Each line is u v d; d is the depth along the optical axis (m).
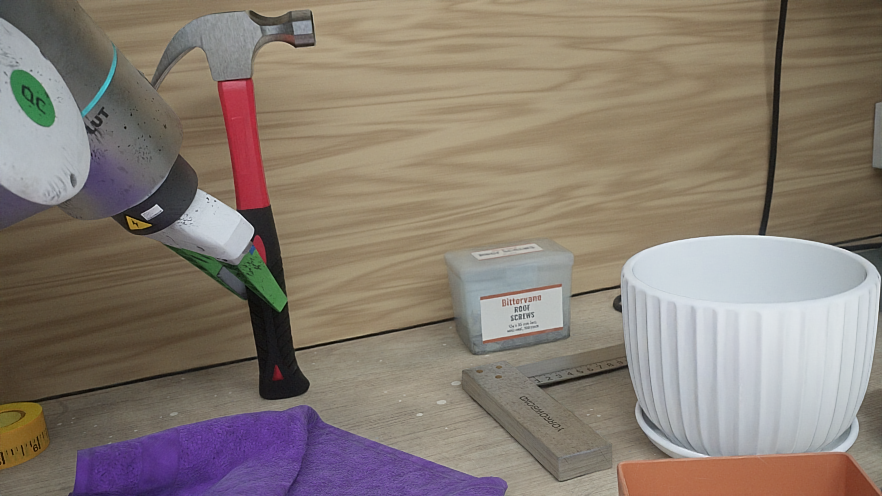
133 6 0.713
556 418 0.609
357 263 0.830
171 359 0.793
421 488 0.560
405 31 0.792
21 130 0.381
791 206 0.985
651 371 0.546
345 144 0.799
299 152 0.786
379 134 0.807
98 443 0.672
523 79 0.841
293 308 0.820
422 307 0.864
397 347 0.816
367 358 0.796
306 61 0.769
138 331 0.777
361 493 0.560
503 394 0.653
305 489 0.571
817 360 0.498
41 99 0.406
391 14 0.784
